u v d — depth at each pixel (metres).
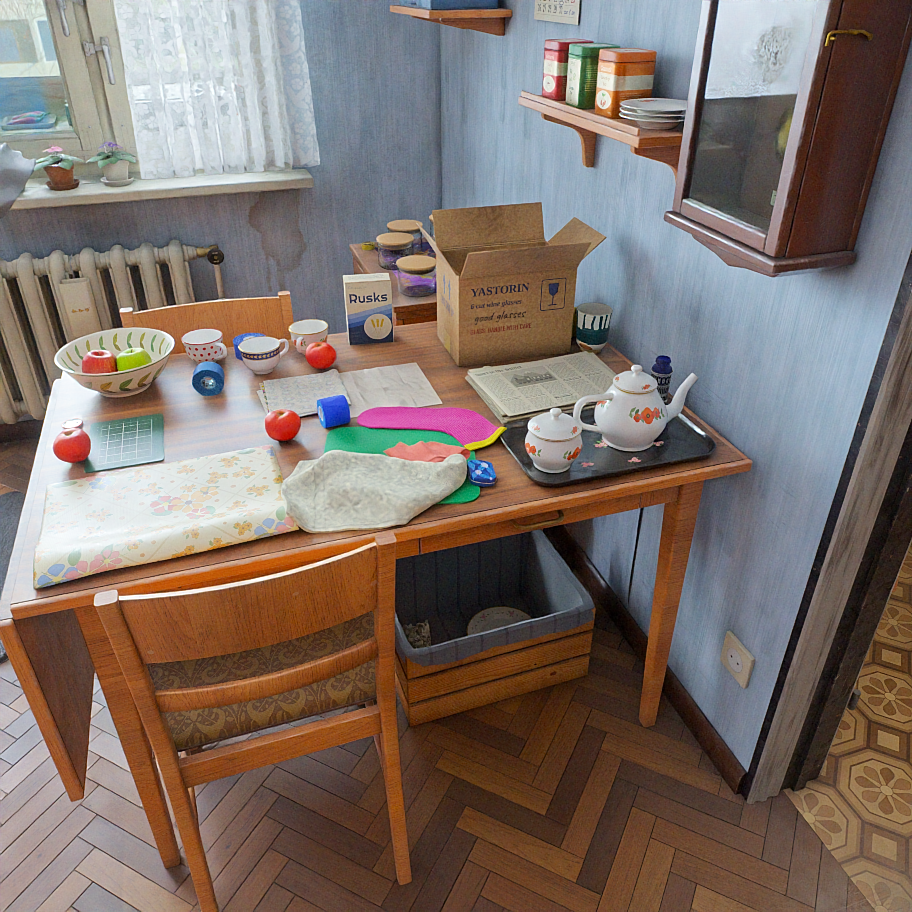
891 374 1.103
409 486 1.272
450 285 1.668
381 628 1.155
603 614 2.114
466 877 1.503
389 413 1.519
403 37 2.634
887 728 1.796
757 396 1.385
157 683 1.311
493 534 1.353
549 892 1.478
